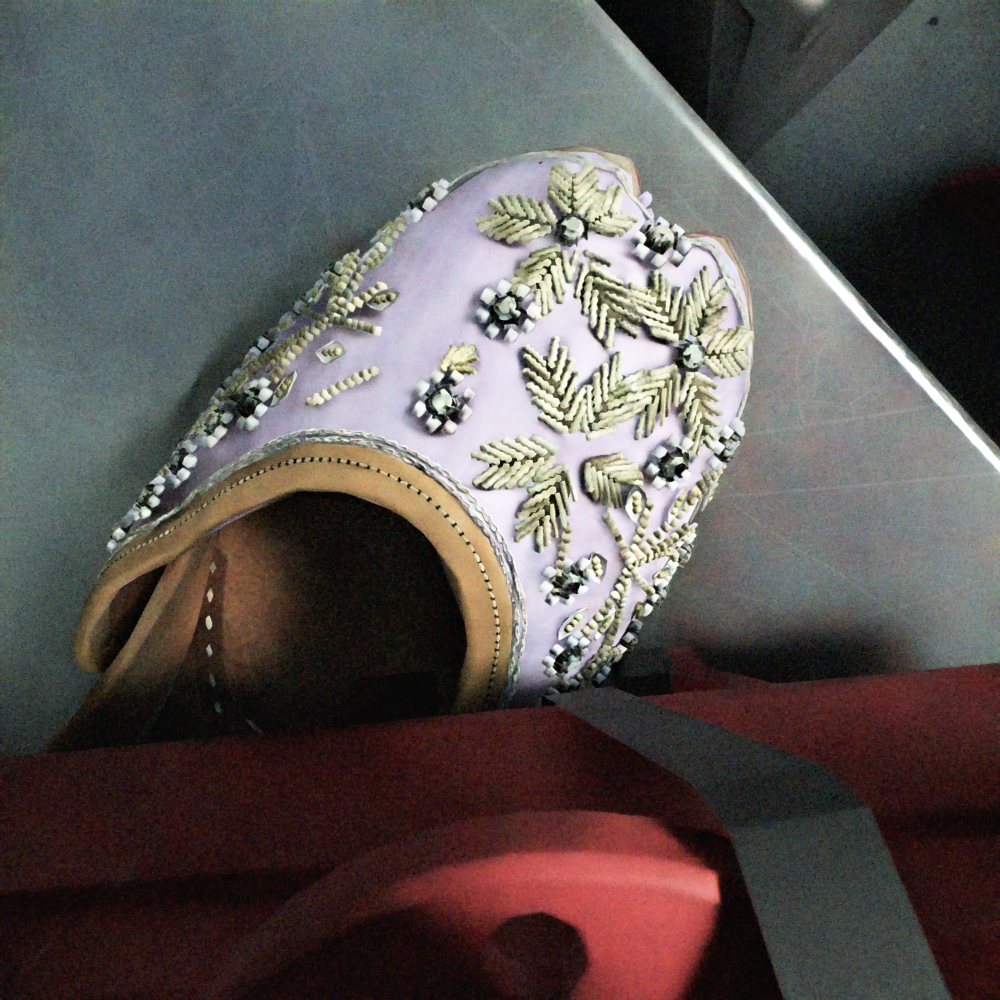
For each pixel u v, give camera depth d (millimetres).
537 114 149
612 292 116
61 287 179
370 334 124
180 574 168
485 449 116
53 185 173
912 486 152
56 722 213
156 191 168
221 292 171
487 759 102
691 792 89
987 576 153
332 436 123
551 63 146
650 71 144
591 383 117
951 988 58
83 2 161
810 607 162
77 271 177
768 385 153
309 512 173
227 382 156
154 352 178
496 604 124
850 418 151
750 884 53
